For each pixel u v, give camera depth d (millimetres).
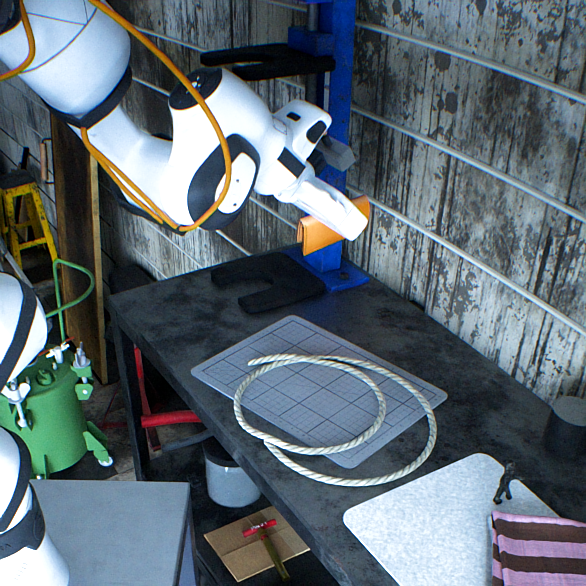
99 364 2469
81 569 953
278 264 1239
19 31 554
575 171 820
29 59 555
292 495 887
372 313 1156
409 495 881
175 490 1046
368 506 870
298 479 905
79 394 2010
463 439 952
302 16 1115
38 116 2636
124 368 1282
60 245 2441
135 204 857
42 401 1899
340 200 871
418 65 957
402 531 843
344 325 1133
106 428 2346
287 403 1000
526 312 1000
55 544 982
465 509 865
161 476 1468
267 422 977
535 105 823
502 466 914
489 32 822
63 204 2279
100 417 2390
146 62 1678
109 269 2599
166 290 1212
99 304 2282
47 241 2976
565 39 734
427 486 891
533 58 788
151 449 2281
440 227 1078
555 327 964
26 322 699
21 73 608
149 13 1554
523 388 1026
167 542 982
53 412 1957
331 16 910
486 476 902
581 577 784
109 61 614
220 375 1044
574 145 803
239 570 1303
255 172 802
